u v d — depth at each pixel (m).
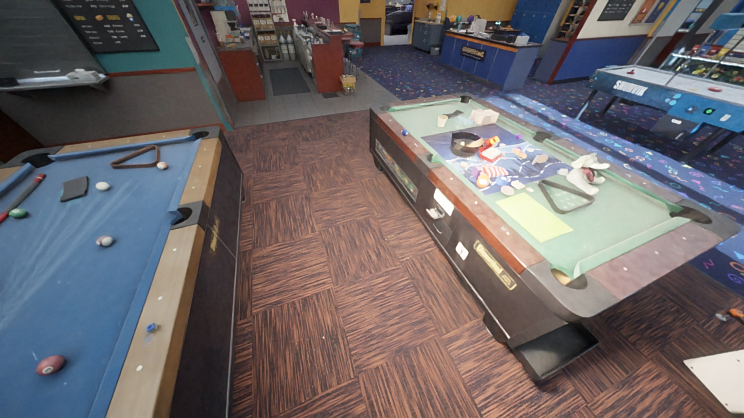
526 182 1.501
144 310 0.838
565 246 1.126
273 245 2.008
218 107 3.340
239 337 1.476
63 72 2.533
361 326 1.533
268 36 6.498
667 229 1.162
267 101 4.565
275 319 1.559
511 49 4.719
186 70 2.927
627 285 0.935
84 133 2.987
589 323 1.566
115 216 1.235
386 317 1.578
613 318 1.592
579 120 4.075
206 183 1.387
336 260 1.905
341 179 2.719
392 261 1.904
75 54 2.477
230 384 1.093
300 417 1.204
